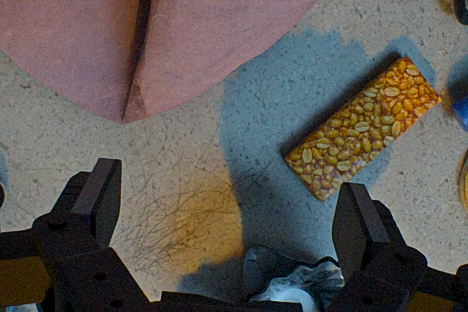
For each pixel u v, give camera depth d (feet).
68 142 1.285
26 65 1.204
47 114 1.276
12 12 1.151
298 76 1.349
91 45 1.233
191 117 1.320
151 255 1.324
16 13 1.151
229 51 1.123
